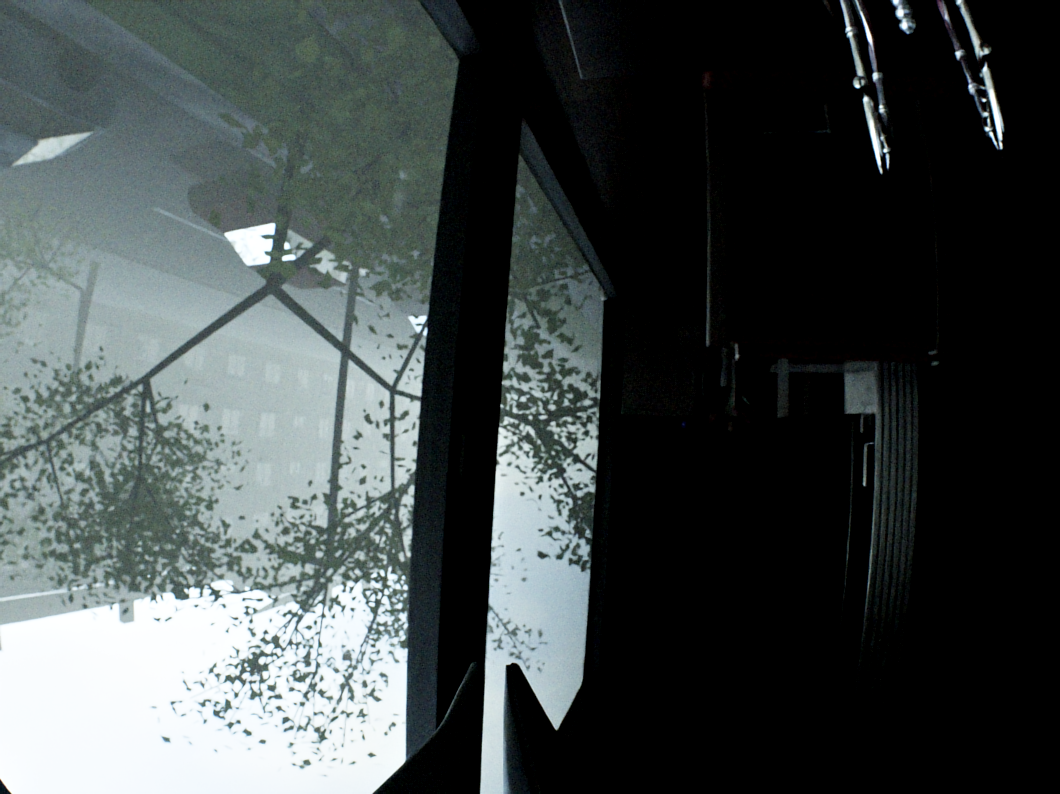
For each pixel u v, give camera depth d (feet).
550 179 5.681
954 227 6.372
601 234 7.690
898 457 8.287
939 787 5.191
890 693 7.740
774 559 14.876
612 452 9.997
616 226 7.929
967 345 9.004
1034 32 0.798
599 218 7.523
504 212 4.075
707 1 0.992
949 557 8.899
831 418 14.854
